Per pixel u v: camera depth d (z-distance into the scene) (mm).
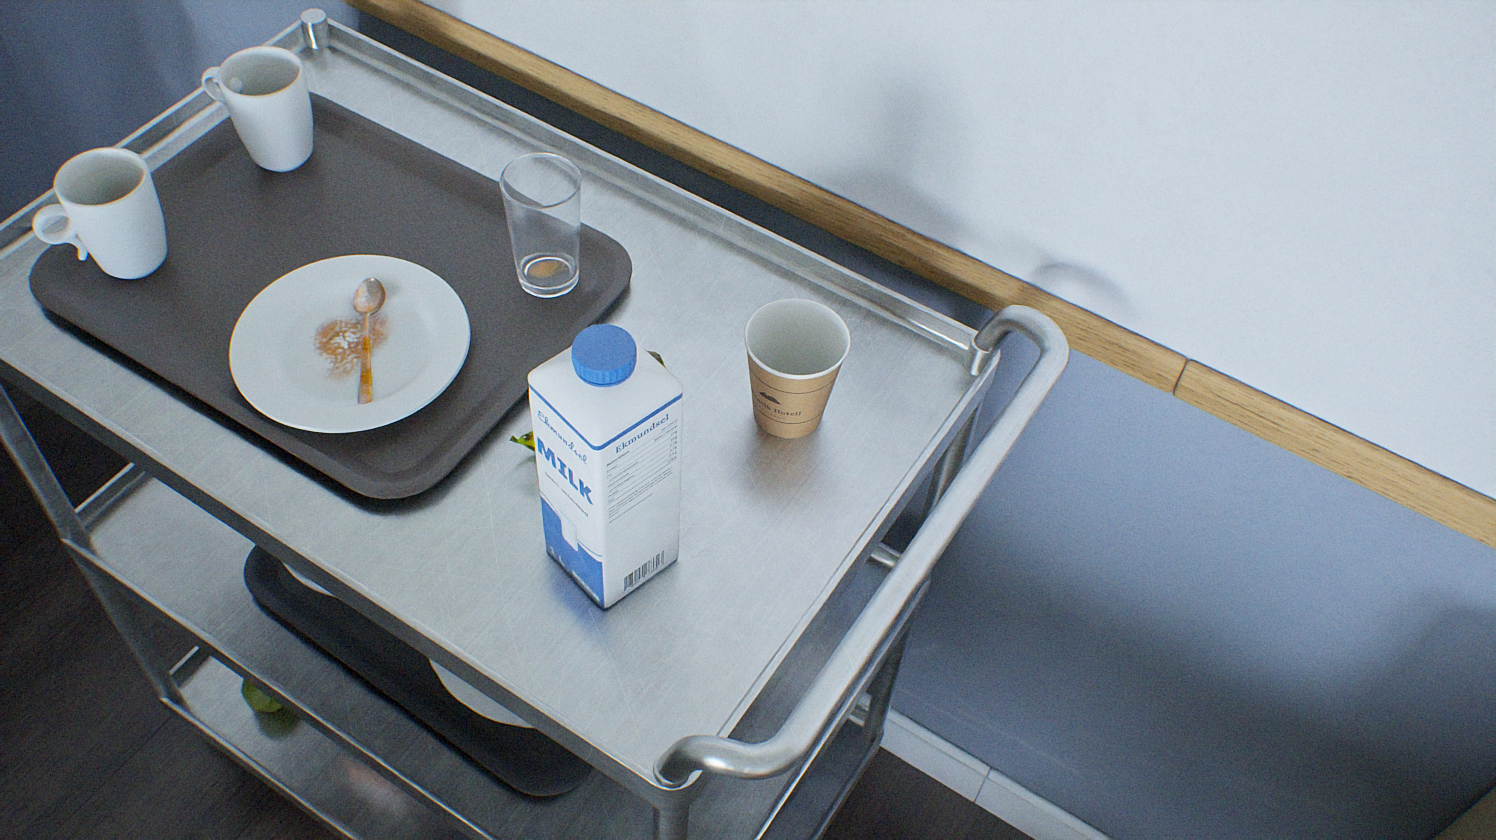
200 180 1243
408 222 1220
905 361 1147
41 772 1792
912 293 1249
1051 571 1407
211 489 1015
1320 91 901
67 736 1824
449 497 1045
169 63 1740
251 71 1223
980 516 1413
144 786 1786
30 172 2114
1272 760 1409
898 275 1244
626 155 1349
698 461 1075
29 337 1127
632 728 934
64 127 2048
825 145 1187
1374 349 1010
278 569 1405
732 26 1156
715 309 1175
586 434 835
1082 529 1335
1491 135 857
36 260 1180
